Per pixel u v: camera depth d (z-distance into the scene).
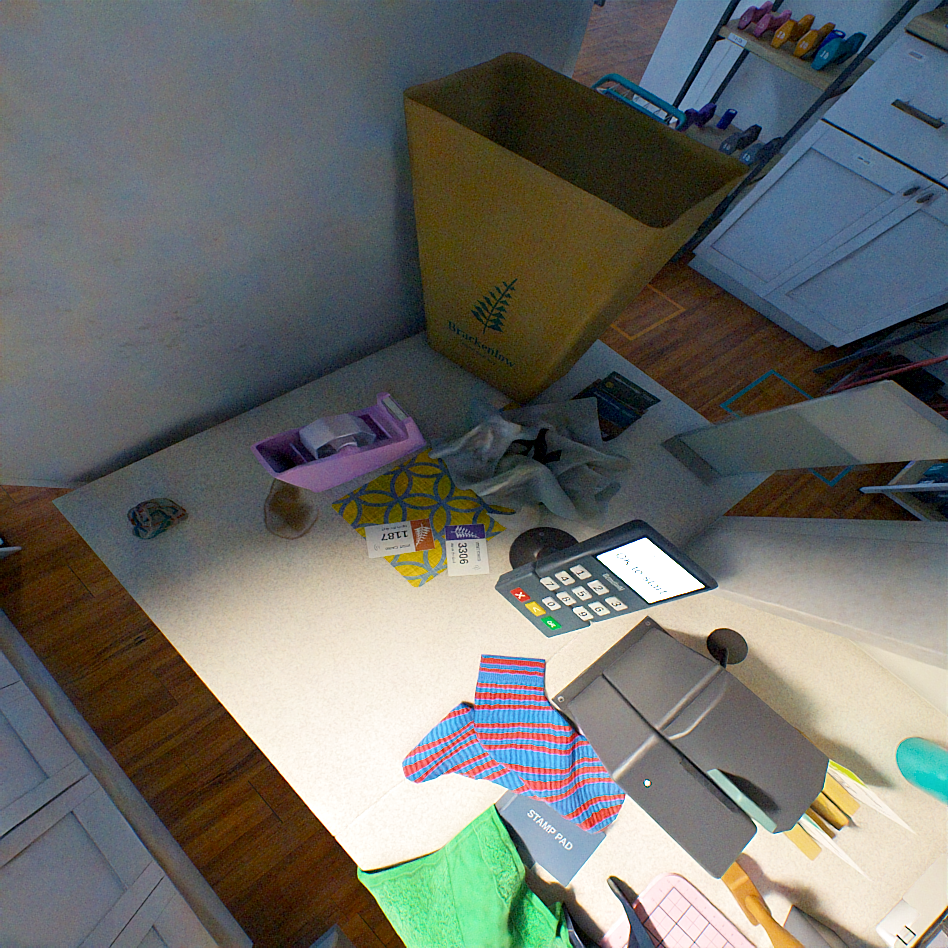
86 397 0.269
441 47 0.193
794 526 0.293
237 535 0.329
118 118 0.151
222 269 0.238
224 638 0.300
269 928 0.744
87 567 0.936
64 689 0.845
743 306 1.494
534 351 0.289
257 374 0.358
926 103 0.827
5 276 0.178
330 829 0.265
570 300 0.214
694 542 0.365
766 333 1.454
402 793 0.277
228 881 0.762
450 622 0.321
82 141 0.151
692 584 0.197
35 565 0.926
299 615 0.311
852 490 1.241
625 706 0.265
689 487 0.390
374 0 0.162
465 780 0.283
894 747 0.321
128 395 0.290
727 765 0.217
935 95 0.811
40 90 0.134
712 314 1.461
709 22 1.119
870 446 0.234
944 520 1.124
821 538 0.261
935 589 0.179
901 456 0.224
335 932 0.735
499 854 0.248
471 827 0.264
